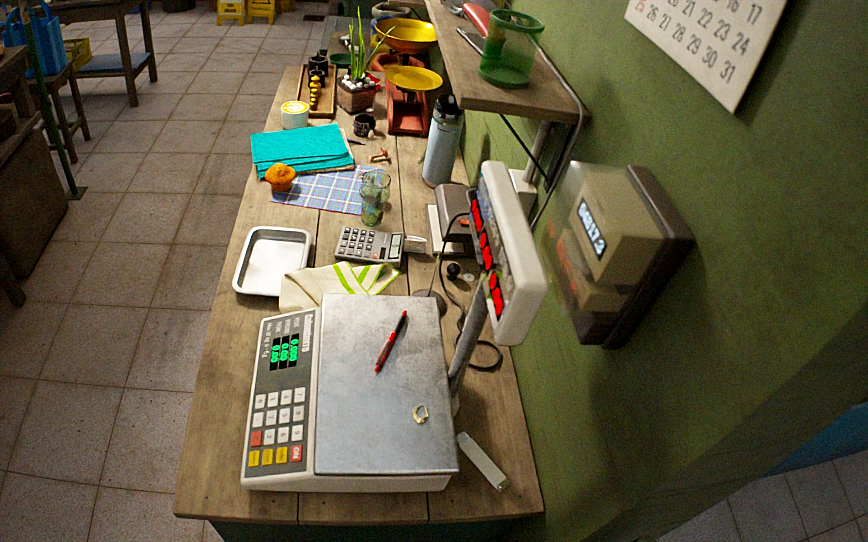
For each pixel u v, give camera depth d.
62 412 1.564
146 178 2.535
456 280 1.121
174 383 1.746
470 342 0.722
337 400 0.741
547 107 0.677
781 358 0.345
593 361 0.669
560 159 0.794
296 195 1.241
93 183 2.450
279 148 1.328
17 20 2.395
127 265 2.095
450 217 1.146
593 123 0.684
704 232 0.451
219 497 0.715
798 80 0.319
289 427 0.744
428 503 0.768
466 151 1.447
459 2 0.942
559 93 0.723
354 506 0.745
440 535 0.908
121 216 2.304
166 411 1.663
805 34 0.304
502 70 0.682
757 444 0.445
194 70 3.513
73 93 2.466
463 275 1.135
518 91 0.700
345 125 1.517
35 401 1.564
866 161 0.262
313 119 1.518
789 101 0.332
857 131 0.267
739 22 0.366
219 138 2.885
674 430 0.480
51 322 1.812
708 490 0.551
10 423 1.478
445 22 0.885
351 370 0.782
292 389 0.791
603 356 0.643
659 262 0.482
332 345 0.809
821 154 0.304
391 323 0.859
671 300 0.502
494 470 0.818
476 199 0.654
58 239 2.131
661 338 0.517
